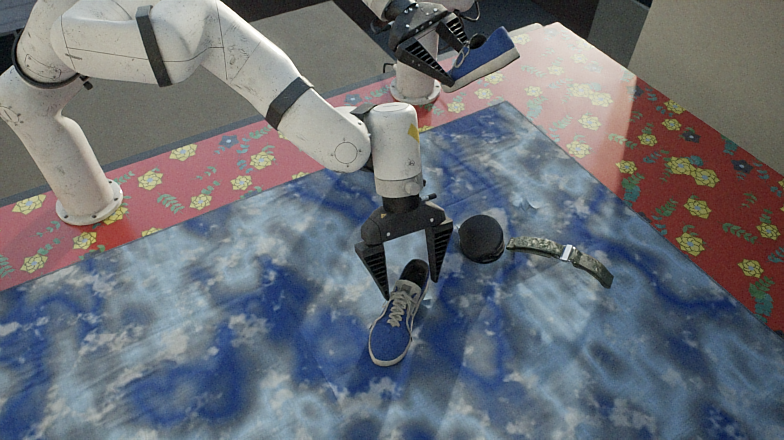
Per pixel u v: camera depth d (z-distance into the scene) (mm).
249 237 1105
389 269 1062
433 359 942
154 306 1002
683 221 1152
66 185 1061
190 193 1186
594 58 1534
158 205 1162
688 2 1568
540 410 886
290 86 755
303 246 1095
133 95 2621
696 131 1338
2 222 1127
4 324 975
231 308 1001
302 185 1203
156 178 1213
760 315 1008
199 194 1184
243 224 1126
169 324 979
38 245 1090
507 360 942
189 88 2662
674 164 1262
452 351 952
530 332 978
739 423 877
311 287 1033
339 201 1174
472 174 1231
